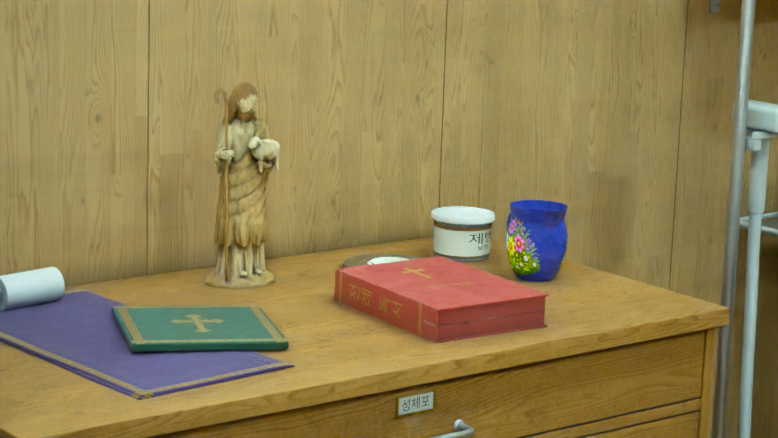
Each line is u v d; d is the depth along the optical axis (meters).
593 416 2.991
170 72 3.167
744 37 3.436
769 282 4.165
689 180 3.956
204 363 2.703
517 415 2.893
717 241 4.041
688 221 3.977
